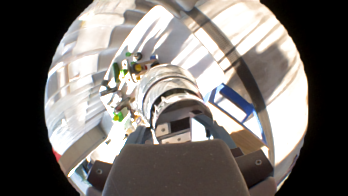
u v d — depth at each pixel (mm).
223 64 1082
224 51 1038
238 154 52
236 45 935
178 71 127
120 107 642
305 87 451
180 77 109
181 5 732
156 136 75
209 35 1004
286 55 621
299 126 728
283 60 691
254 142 512
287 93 808
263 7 372
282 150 1041
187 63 507
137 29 517
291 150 898
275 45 677
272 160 1195
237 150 55
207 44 1057
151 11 440
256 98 1060
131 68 423
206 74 494
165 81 98
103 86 732
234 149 57
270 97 966
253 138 507
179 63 521
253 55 894
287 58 629
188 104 72
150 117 94
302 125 650
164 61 545
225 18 834
